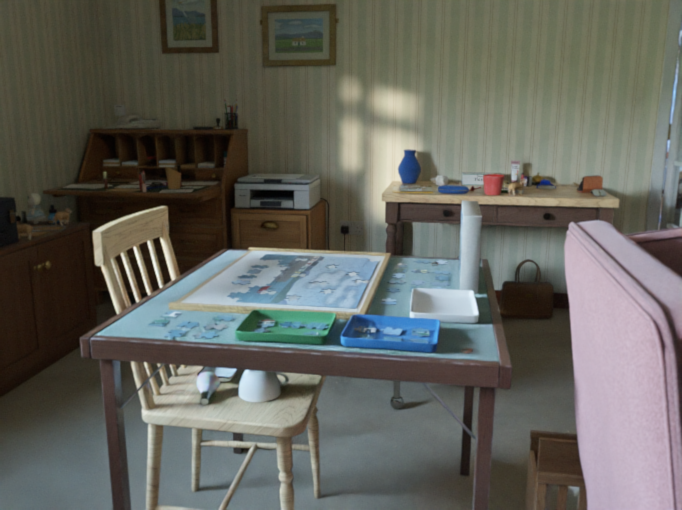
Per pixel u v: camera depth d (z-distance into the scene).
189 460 2.200
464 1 3.594
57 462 2.186
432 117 3.762
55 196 3.485
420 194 3.252
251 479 2.088
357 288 1.637
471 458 2.215
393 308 1.509
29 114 3.376
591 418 1.085
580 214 3.168
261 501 1.972
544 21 3.546
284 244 3.596
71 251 3.058
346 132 3.868
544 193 3.297
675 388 0.648
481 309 1.502
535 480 1.591
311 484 2.061
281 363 1.248
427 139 3.795
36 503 1.960
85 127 3.895
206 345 1.270
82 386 2.780
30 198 3.088
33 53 3.388
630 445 0.766
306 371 1.242
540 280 3.862
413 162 3.680
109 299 4.035
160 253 3.748
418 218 3.311
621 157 3.632
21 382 2.798
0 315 2.587
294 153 3.951
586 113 3.613
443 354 1.228
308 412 1.584
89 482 2.070
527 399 2.663
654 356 0.671
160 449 1.625
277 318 1.422
